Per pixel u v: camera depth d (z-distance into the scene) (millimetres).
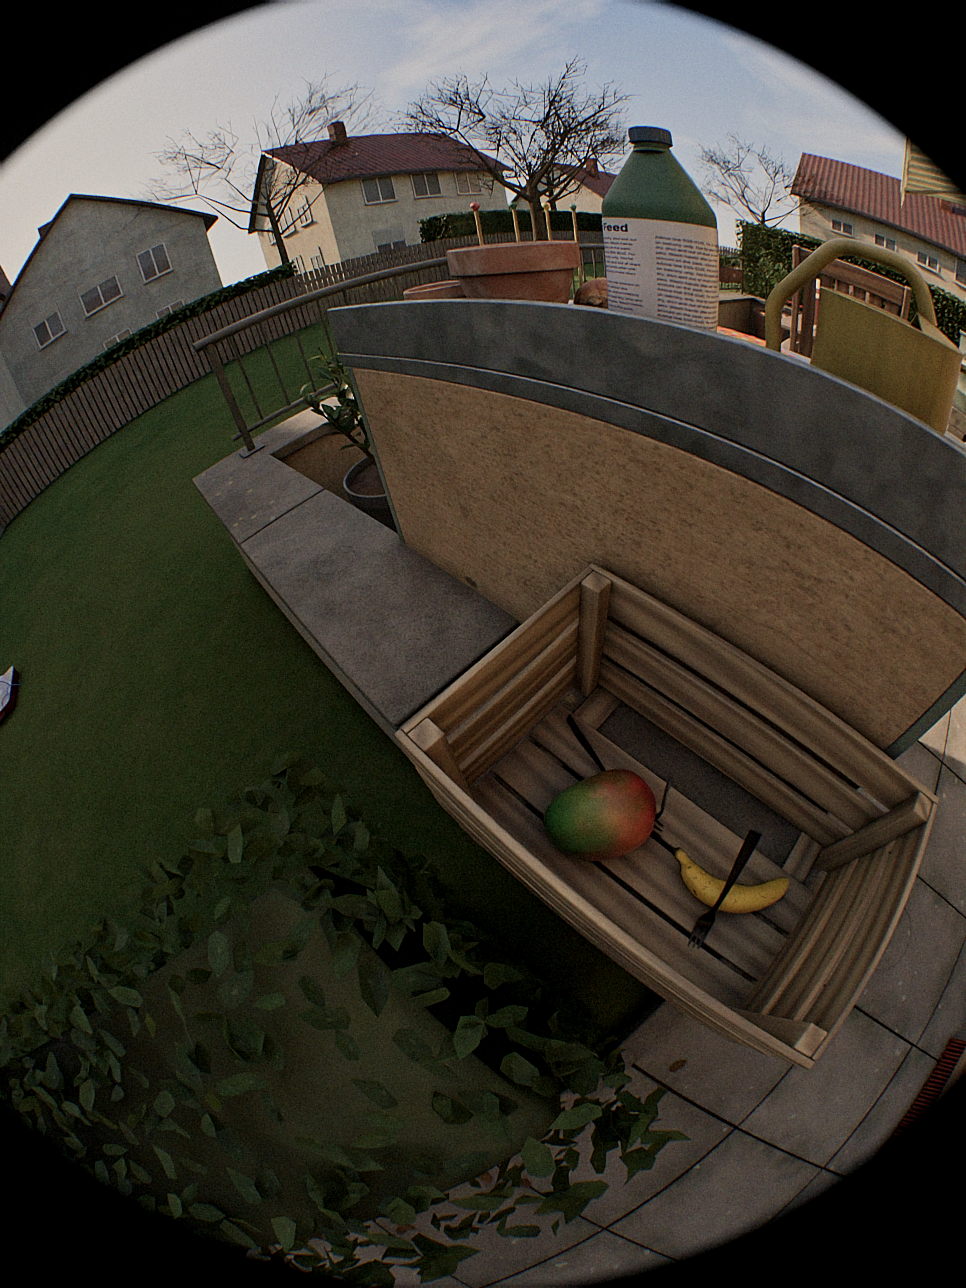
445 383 474
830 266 645
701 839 443
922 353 123
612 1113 169
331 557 900
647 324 254
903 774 248
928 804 220
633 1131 136
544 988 489
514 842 300
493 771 550
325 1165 152
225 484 1271
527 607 669
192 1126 158
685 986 207
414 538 830
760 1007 260
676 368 264
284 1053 236
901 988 417
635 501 385
